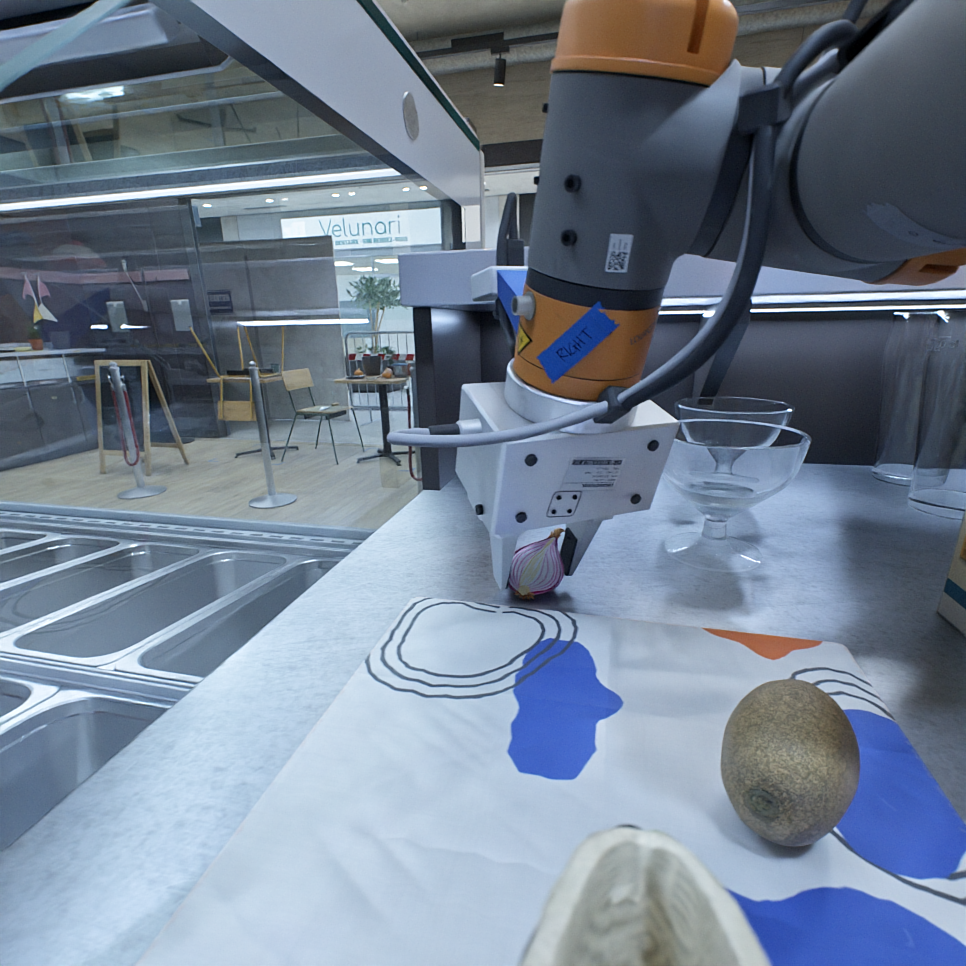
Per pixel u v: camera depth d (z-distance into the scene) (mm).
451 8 3680
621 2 162
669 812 184
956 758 206
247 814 187
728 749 172
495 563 325
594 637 288
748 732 166
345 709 237
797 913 152
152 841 178
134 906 158
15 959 145
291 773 203
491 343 682
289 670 266
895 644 279
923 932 147
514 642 285
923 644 278
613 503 281
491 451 247
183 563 825
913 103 108
